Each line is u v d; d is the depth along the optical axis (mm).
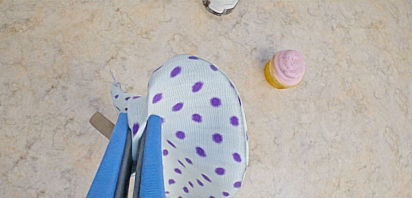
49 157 298
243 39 401
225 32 395
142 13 366
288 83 367
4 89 298
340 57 450
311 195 381
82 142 312
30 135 297
